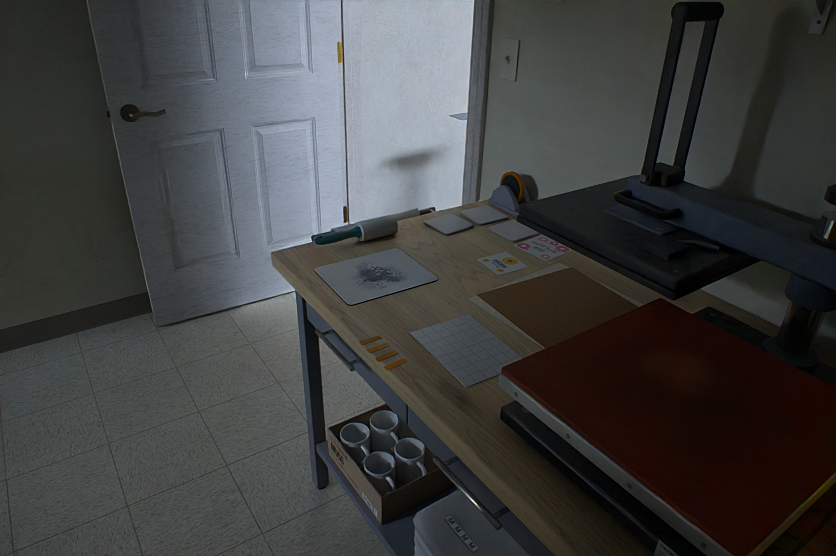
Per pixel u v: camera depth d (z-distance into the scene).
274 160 2.515
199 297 2.593
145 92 2.133
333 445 1.622
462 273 1.381
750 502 0.648
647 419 0.766
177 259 2.476
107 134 2.279
